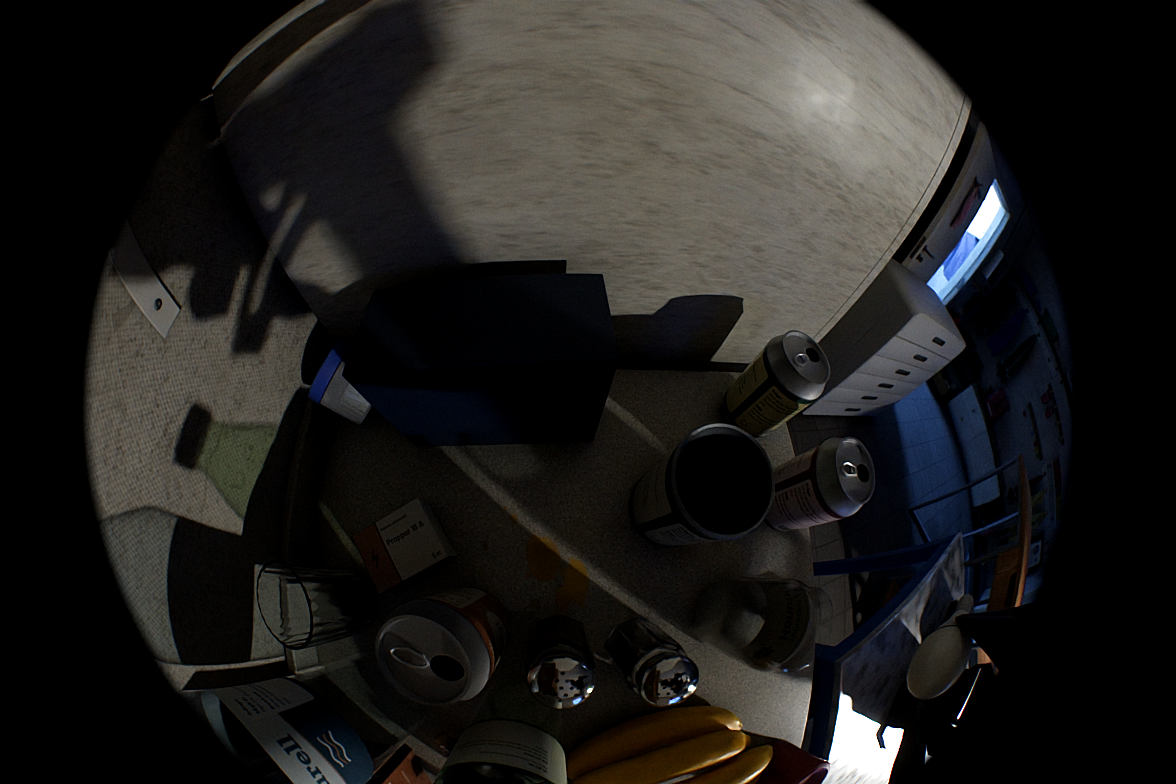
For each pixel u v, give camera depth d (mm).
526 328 176
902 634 164
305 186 116
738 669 190
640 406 306
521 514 251
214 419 115
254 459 159
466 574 223
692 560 241
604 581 230
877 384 1060
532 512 253
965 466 1311
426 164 135
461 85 93
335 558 209
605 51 82
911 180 93
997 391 905
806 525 204
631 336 307
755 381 242
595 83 101
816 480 179
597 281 199
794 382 206
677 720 148
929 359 817
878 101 52
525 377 179
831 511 169
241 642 77
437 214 170
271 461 182
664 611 220
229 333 127
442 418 219
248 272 135
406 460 262
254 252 135
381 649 103
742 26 50
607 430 292
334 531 221
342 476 247
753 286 240
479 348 168
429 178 144
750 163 137
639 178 158
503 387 187
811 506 185
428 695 95
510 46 76
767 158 131
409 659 104
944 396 1683
